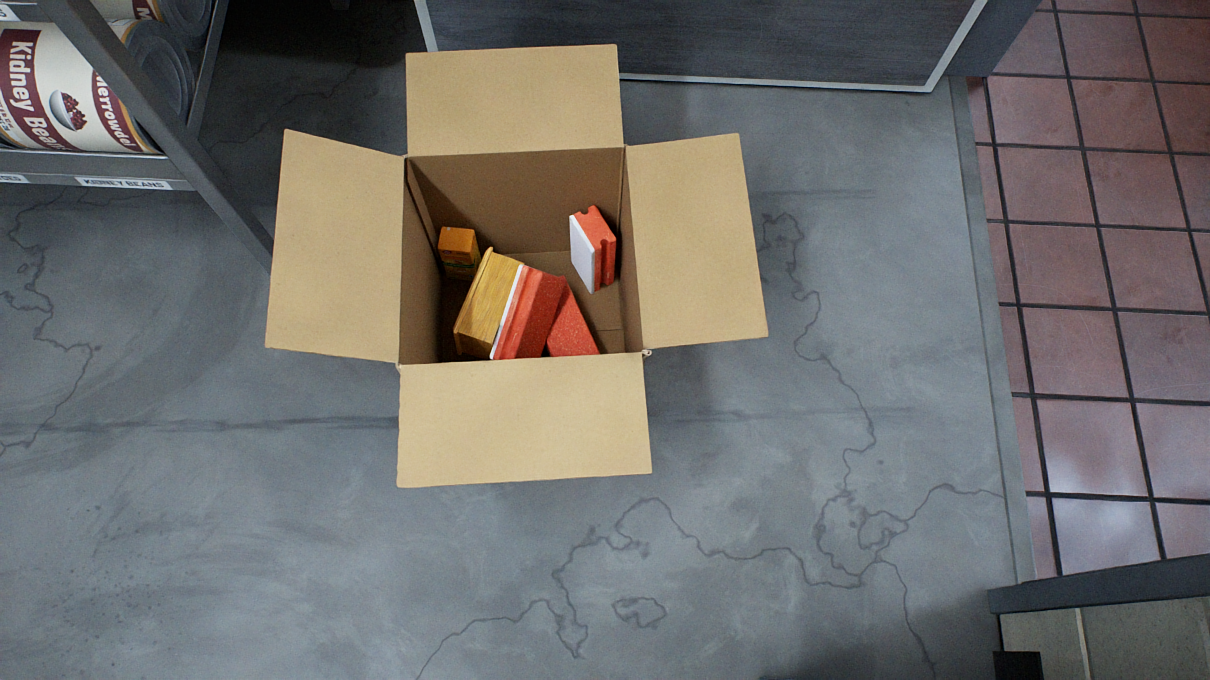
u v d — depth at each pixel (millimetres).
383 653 1120
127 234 1349
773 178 1399
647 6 1288
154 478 1203
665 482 1208
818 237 1358
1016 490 1207
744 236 997
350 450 1221
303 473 1208
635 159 1054
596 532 1181
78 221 1357
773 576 1161
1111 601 880
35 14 759
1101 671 907
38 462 1210
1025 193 1393
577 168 1108
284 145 975
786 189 1391
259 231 1178
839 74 1416
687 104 1452
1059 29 1524
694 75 1436
